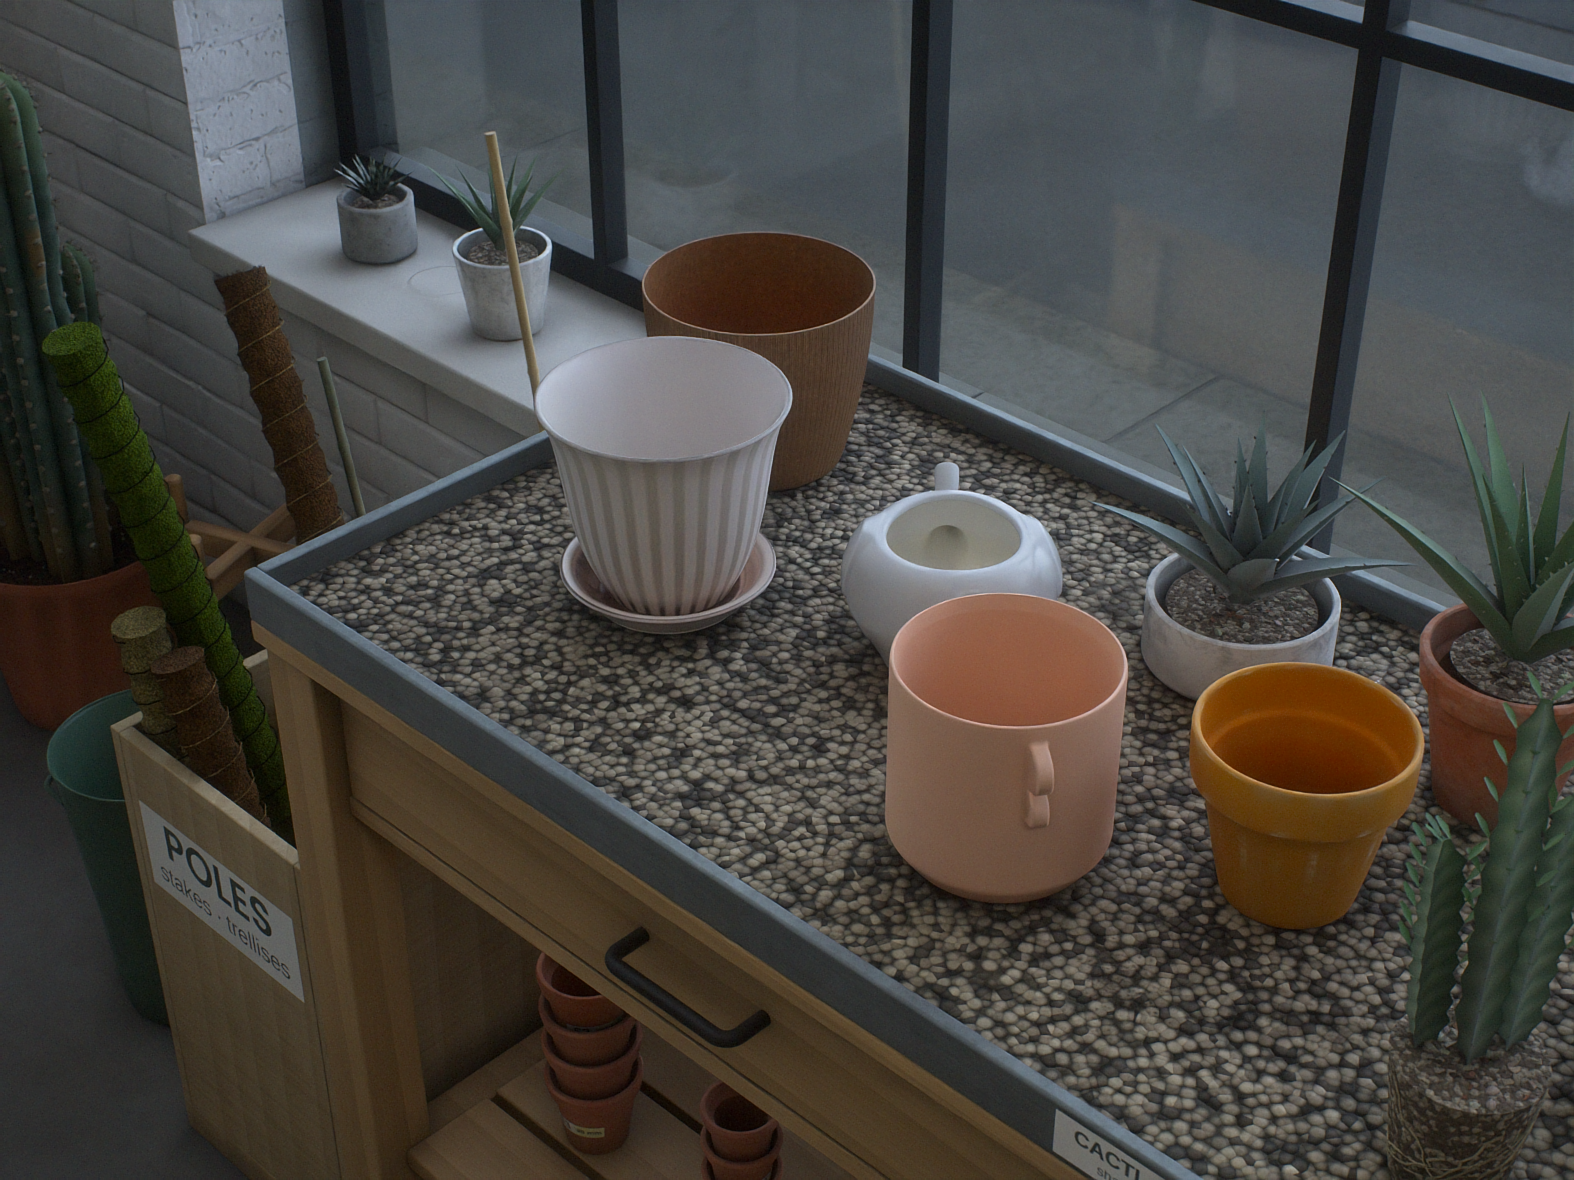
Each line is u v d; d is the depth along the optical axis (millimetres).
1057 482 1968
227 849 2106
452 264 2813
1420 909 1259
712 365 1809
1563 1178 1332
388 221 2778
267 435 2253
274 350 2234
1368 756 1517
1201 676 1688
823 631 1786
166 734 2161
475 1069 2293
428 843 1845
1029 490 1957
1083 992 1458
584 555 1835
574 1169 2129
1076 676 1557
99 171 3056
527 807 1649
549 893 1740
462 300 2733
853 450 2013
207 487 3203
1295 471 1682
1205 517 1710
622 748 1666
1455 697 1526
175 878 2220
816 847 1575
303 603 1778
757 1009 1599
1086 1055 1413
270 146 2938
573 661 1754
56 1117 2482
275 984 2154
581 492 1717
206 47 2815
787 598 1824
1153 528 1679
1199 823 1595
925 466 1990
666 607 1774
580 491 1717
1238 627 1702
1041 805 1444
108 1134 2462
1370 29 1883
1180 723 1689
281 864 2036
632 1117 2182
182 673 2080
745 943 1519
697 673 1741
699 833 1587
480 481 1950
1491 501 1458
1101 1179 1350
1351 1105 1379
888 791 1533
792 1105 1617
